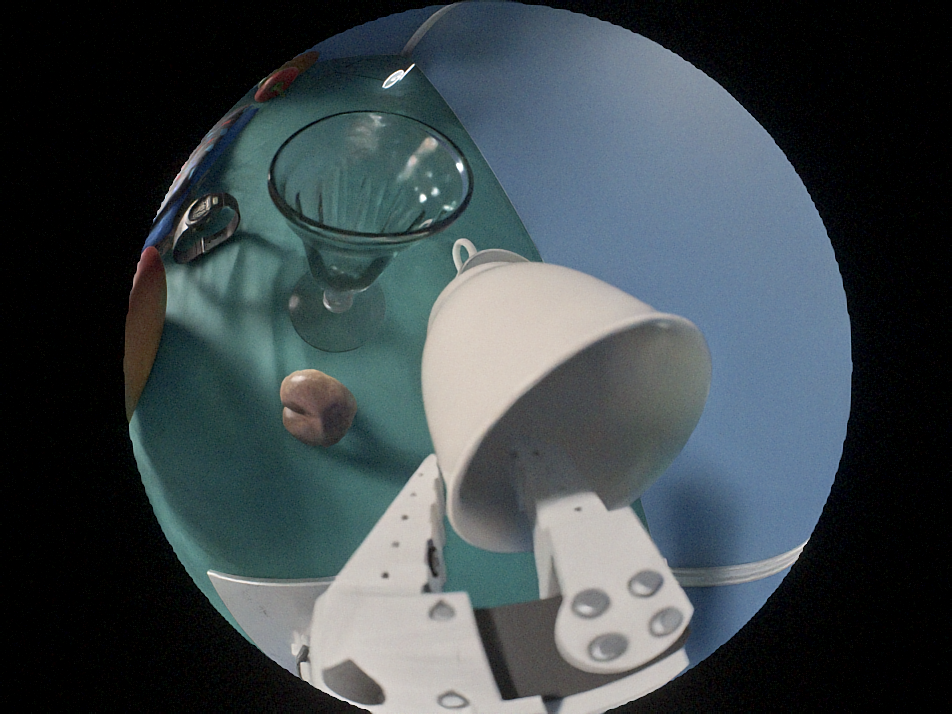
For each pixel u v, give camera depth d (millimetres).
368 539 67
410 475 232
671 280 251
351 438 220
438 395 83
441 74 390
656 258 256
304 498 189
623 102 208
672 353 90
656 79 160
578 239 321
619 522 54
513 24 224
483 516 92
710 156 170
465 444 63
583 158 277
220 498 153
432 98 397
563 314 67
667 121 185
